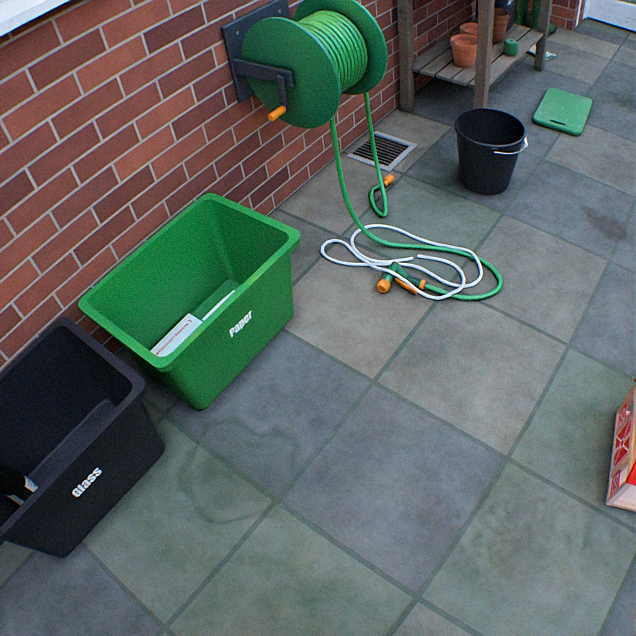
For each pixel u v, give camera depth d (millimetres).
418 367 1616
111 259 1588
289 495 1418
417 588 1225
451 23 2578
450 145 2286
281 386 1631
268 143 1923
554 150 2208
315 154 2185
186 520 1401
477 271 1820
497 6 2358
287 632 1194
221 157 1767
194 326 1786
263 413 1581
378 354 1662
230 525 1382
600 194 2006
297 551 1321
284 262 1556
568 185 2055
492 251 1869
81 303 1468
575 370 1538
